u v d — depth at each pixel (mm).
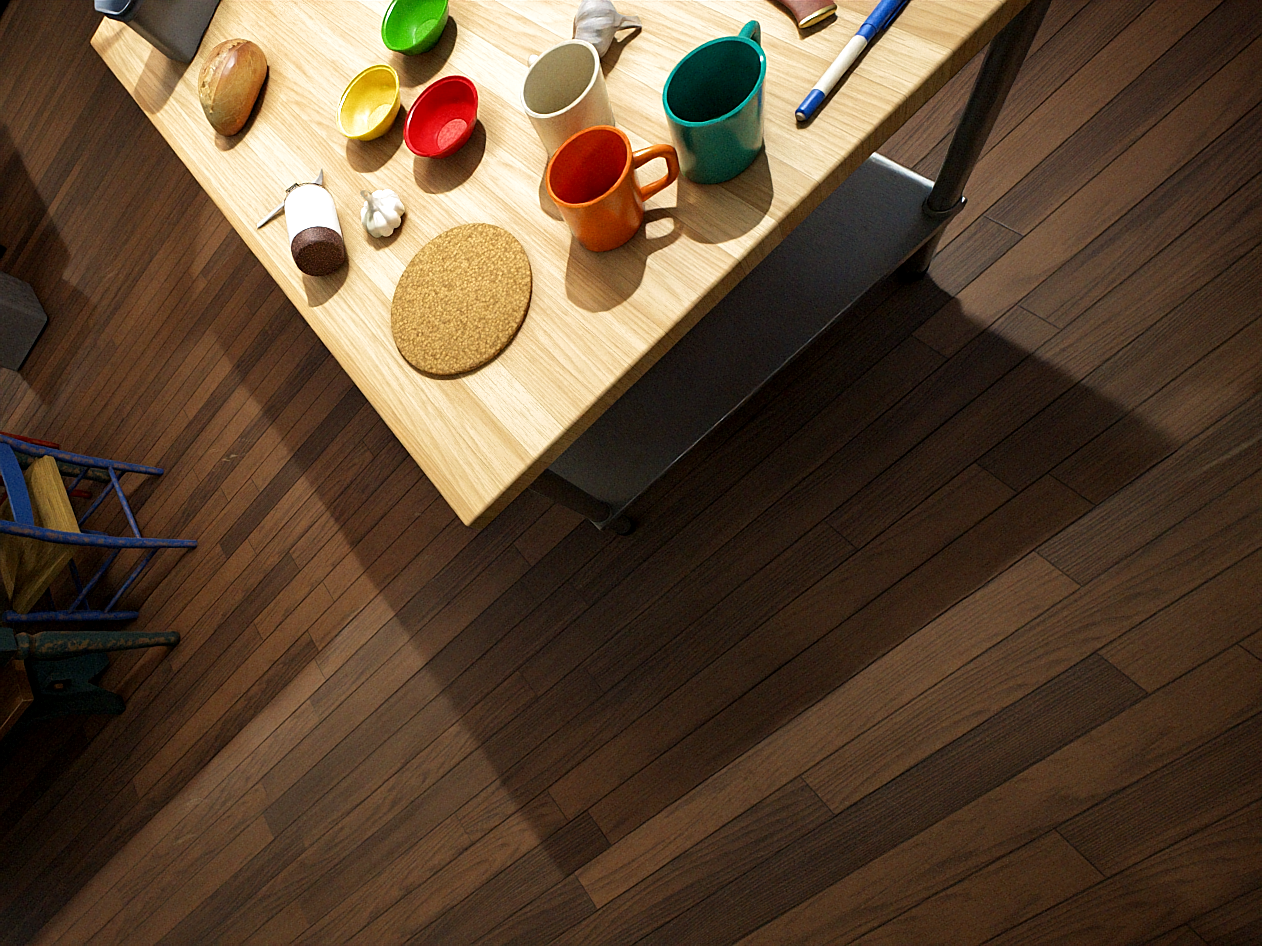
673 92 548
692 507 1345
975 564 1087
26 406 2986
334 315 827
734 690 1247
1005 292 1127
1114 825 953
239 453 2135
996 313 1129
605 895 1308
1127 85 1086
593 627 1413
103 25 1331
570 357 639
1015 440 1086
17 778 2510
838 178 559
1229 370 968
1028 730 1019
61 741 2396
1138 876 932
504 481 655
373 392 769
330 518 1874
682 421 1148
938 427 1146
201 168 1047
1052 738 1003
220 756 1948
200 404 2291
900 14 532
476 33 778
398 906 1550
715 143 533
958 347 1149
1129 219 1057
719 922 1196
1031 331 1099
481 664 1541
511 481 652
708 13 623
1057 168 1117
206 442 2237
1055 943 964
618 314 620
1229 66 1024
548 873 1375
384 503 1778
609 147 583
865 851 1101
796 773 1171
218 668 2017
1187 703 935
